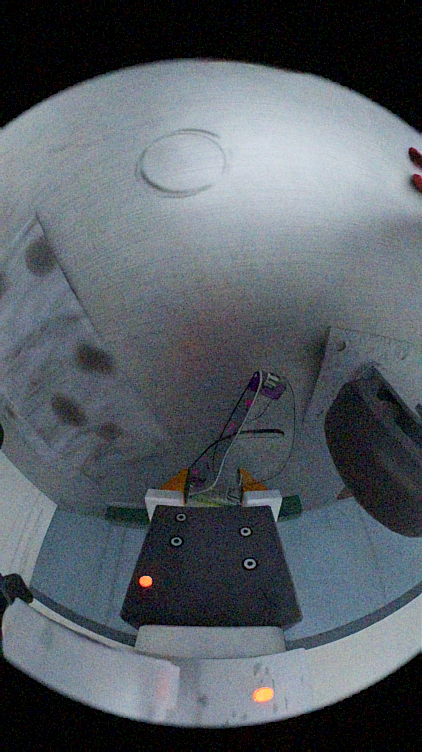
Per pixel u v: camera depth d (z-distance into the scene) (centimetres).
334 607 13.0
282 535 26.3
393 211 5.6
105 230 8.2
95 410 15.6
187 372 13.7
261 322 11.6
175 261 9.6
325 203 6.8
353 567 17.3
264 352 12.7
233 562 7.0
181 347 12.7
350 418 6.7
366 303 10.2
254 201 7.5
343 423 7.0
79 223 7.7
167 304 11.1
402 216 5.5
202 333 12.1
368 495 5.1
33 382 13.0
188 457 19.0
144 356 13.0
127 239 8.7
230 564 6.9
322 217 7.5
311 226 7.9
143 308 11.2
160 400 15.1
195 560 7.2
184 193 7.3
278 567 6.5
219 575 6.4
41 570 20.4
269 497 11.7
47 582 18.5
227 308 11.2
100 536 29.6
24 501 26.6
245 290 10.6
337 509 27.0
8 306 9.5
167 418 16.1
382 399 8.8
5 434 19.6
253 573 6.3
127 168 5.9
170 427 16.7
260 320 11.5
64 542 27.5
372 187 5.0
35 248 7.9
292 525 27.3
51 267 8.9
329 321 11.2
